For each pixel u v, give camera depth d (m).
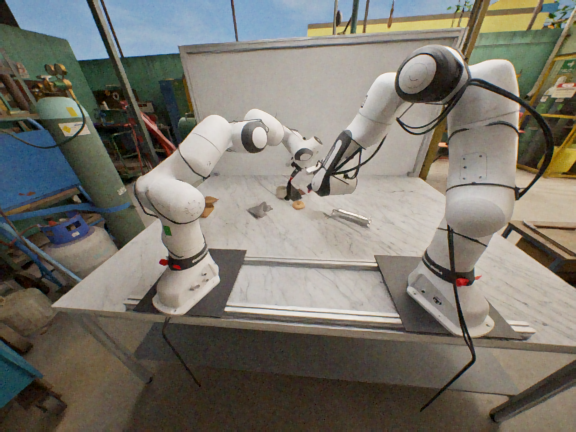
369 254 0.820
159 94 4.812
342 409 0.924
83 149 1.271
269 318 0.588
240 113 1.477
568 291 0.640
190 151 0.527
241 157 1.658
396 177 1.576
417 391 0.972
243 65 1.318
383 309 0.607
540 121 0.321
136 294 0.682
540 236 1.357
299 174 1.690
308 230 0.982
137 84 4.752
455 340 0.539
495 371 0.855
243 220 1.082
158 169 0.526
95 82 4.840
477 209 0.379
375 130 0.549
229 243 0.911
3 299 1.243
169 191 0.457
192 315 0.575
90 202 1.506
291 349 0.957
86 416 0.927
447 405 0.924
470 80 0.360
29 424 0.908
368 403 0.940
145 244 0.924
